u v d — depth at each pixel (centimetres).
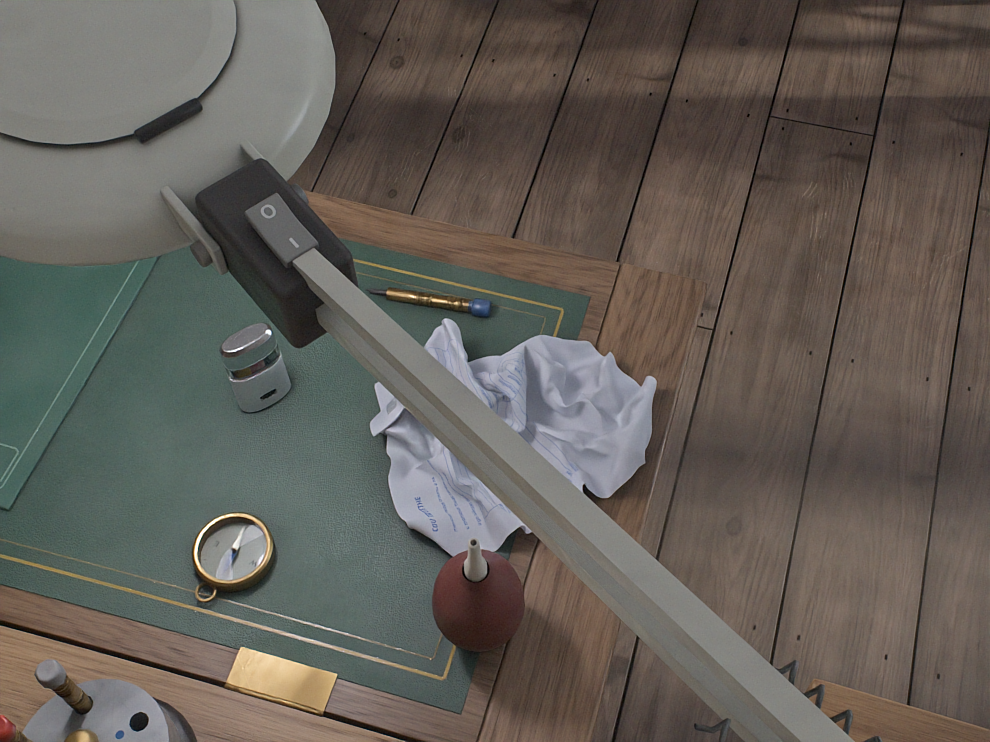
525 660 72.9
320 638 73.8
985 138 188.8
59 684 62.6
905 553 156.5
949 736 70.3
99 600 75.4
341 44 201.9
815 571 155.6
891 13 202.0
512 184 187.1
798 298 175.7
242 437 80.7
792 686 30.6
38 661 73.7
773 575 155.4
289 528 77.4
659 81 196.4
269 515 77.9
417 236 88.6
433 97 196.0
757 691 30.6
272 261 44.4
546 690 72.0
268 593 75.3
